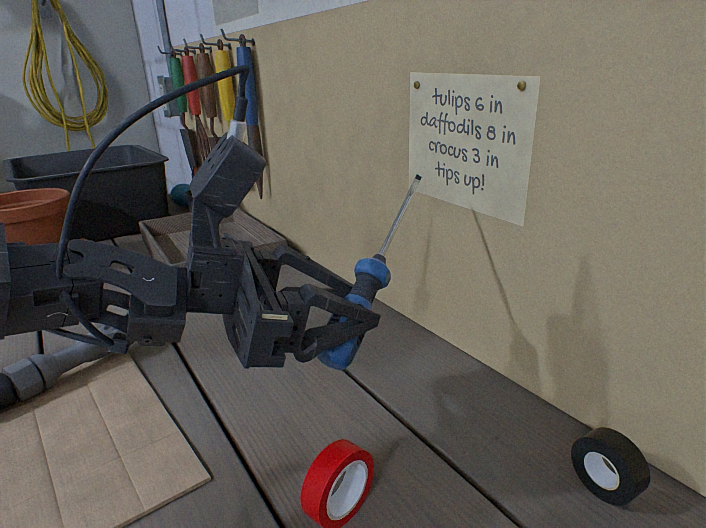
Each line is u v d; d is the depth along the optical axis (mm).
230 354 595
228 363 577
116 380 548
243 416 487
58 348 627
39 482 413
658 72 329
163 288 315
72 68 1616
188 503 391
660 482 389
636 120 348
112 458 435
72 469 425
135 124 1765
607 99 362
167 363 583
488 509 373
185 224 1039
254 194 1037
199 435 464
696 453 369
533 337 477
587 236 402
